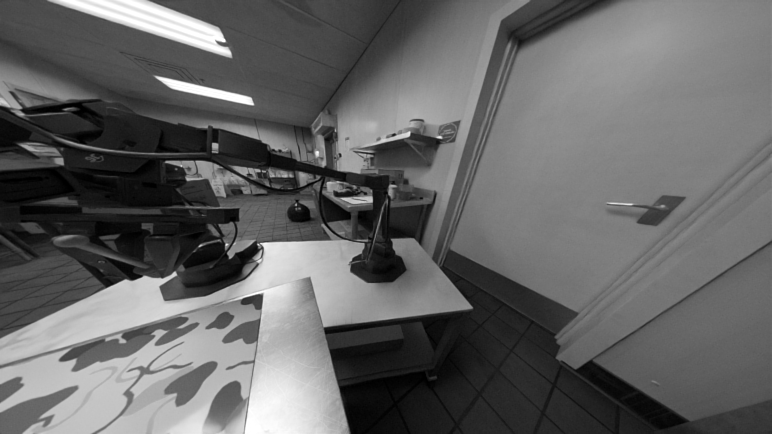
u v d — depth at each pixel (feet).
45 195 0.312
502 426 1.785
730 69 1.444
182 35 5.072
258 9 4.114
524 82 2.600
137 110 10.709
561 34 2.199
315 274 1.691
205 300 1.306
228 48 5.550
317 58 5.842
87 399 0.432
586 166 2.228
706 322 1.496
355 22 4.347
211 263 1.469
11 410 0.408
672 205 1.768
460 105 3.043
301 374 0.509
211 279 1.440
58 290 3.310
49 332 1.015
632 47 1.801
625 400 1.974
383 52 4.618
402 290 1.521
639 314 1.771
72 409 0.414
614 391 2.037
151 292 1.360
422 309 1.319
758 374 1.355
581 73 2.121
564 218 2.503
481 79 2.634
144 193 0.498
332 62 6.022
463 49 2.819
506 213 3.168
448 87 3.177
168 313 1.179
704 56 1.519
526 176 2.800
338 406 0.444
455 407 1.914
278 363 0.535
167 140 0.521
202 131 0.574
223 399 0.444
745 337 1.370
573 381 2.215
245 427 0.401
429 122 3.717
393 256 1.742
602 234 2.220
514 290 3.302
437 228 4.059
